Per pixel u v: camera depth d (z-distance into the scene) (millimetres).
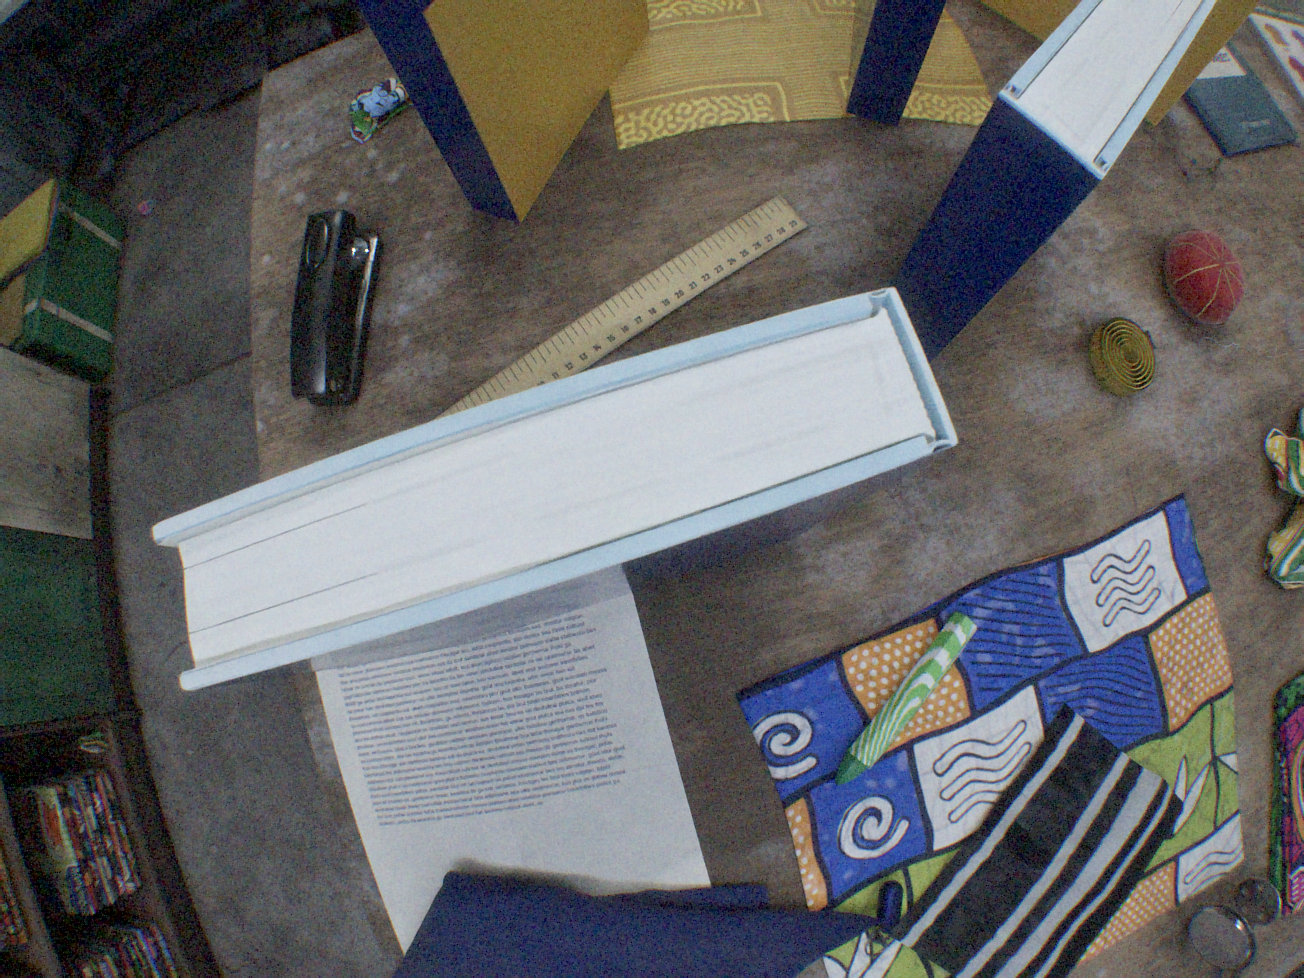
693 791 354
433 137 344
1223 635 341
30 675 905
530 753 363
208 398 1362
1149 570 355
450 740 366
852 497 192
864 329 149
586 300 409
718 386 149
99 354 1355
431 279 420
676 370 151
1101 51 163
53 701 949
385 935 344
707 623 371
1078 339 386
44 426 1100
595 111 437
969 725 348
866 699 356
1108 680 344
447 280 419
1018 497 371
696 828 349
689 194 419
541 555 145
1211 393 372
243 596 150
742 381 149
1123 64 162
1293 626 335
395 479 151
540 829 354
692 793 353
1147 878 314
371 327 417
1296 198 396
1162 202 401
